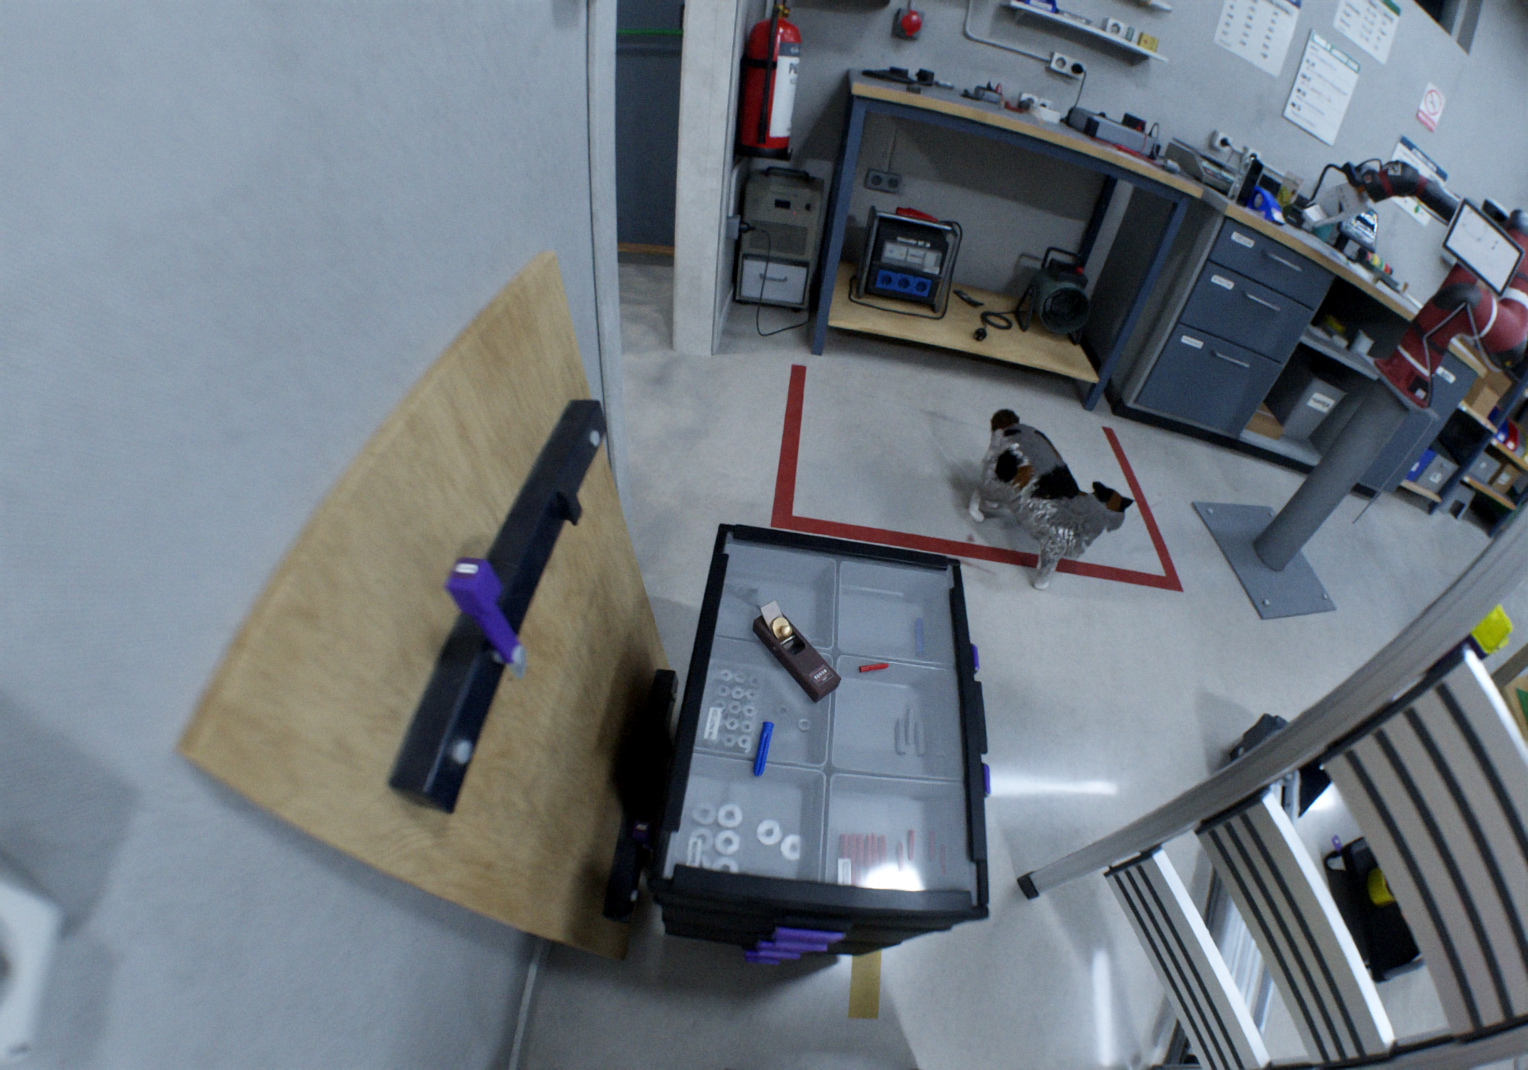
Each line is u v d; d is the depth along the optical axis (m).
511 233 0.447
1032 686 1.212
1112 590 1.419
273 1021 0.216
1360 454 1.164
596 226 0.627
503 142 0.389
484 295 0.430
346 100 0.216
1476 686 0.250
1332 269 1.296
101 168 0.101
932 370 2.017
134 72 0.095
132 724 0.158
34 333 0.096
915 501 1.557
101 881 0.127
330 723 0.273
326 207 0.233
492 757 0.454
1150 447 1.897
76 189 0.094
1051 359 1.922
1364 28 0.969
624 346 1.925
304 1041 0.240
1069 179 1.865
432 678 0.368
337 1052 0.271
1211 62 1.363
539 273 0.484
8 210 0.069
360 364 0.298
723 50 1.209
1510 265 0.608
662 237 2.464
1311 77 1.230
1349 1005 0.324
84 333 0.118
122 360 0.139
